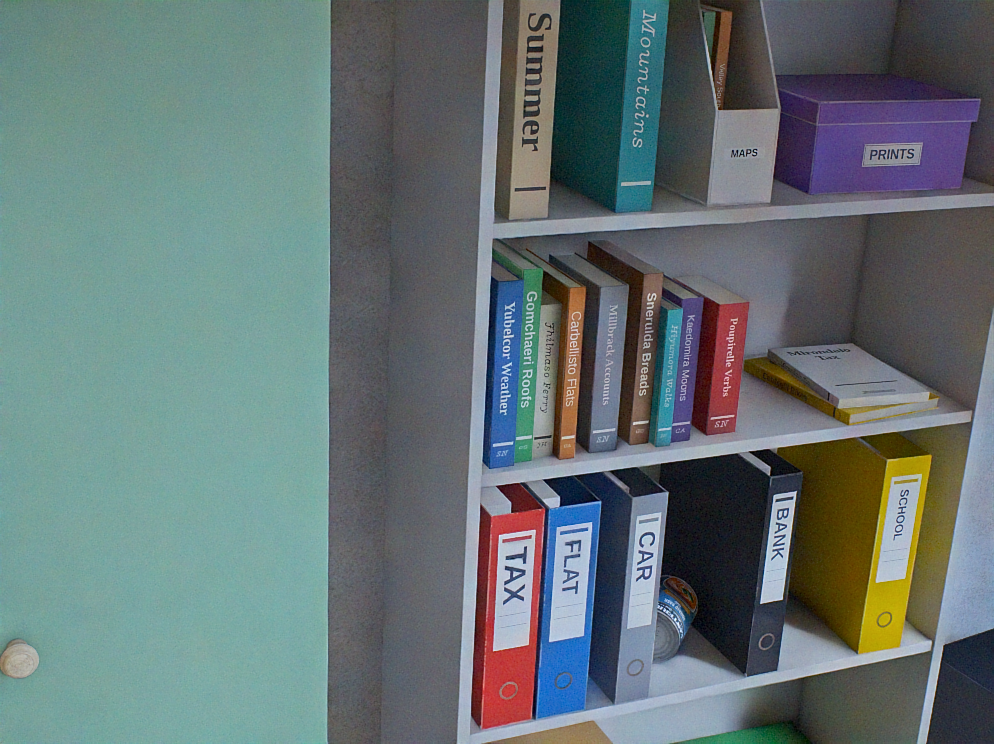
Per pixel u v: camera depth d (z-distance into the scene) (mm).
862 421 2002
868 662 2163
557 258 1904
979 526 2626
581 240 2066
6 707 1366
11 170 1201
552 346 1794
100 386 1294
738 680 2072
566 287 1766
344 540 2122
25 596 1335
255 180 1284
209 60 1232
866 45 2139
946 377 2115
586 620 1930
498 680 1910
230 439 1360
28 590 1334
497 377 1760
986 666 2598
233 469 1372
